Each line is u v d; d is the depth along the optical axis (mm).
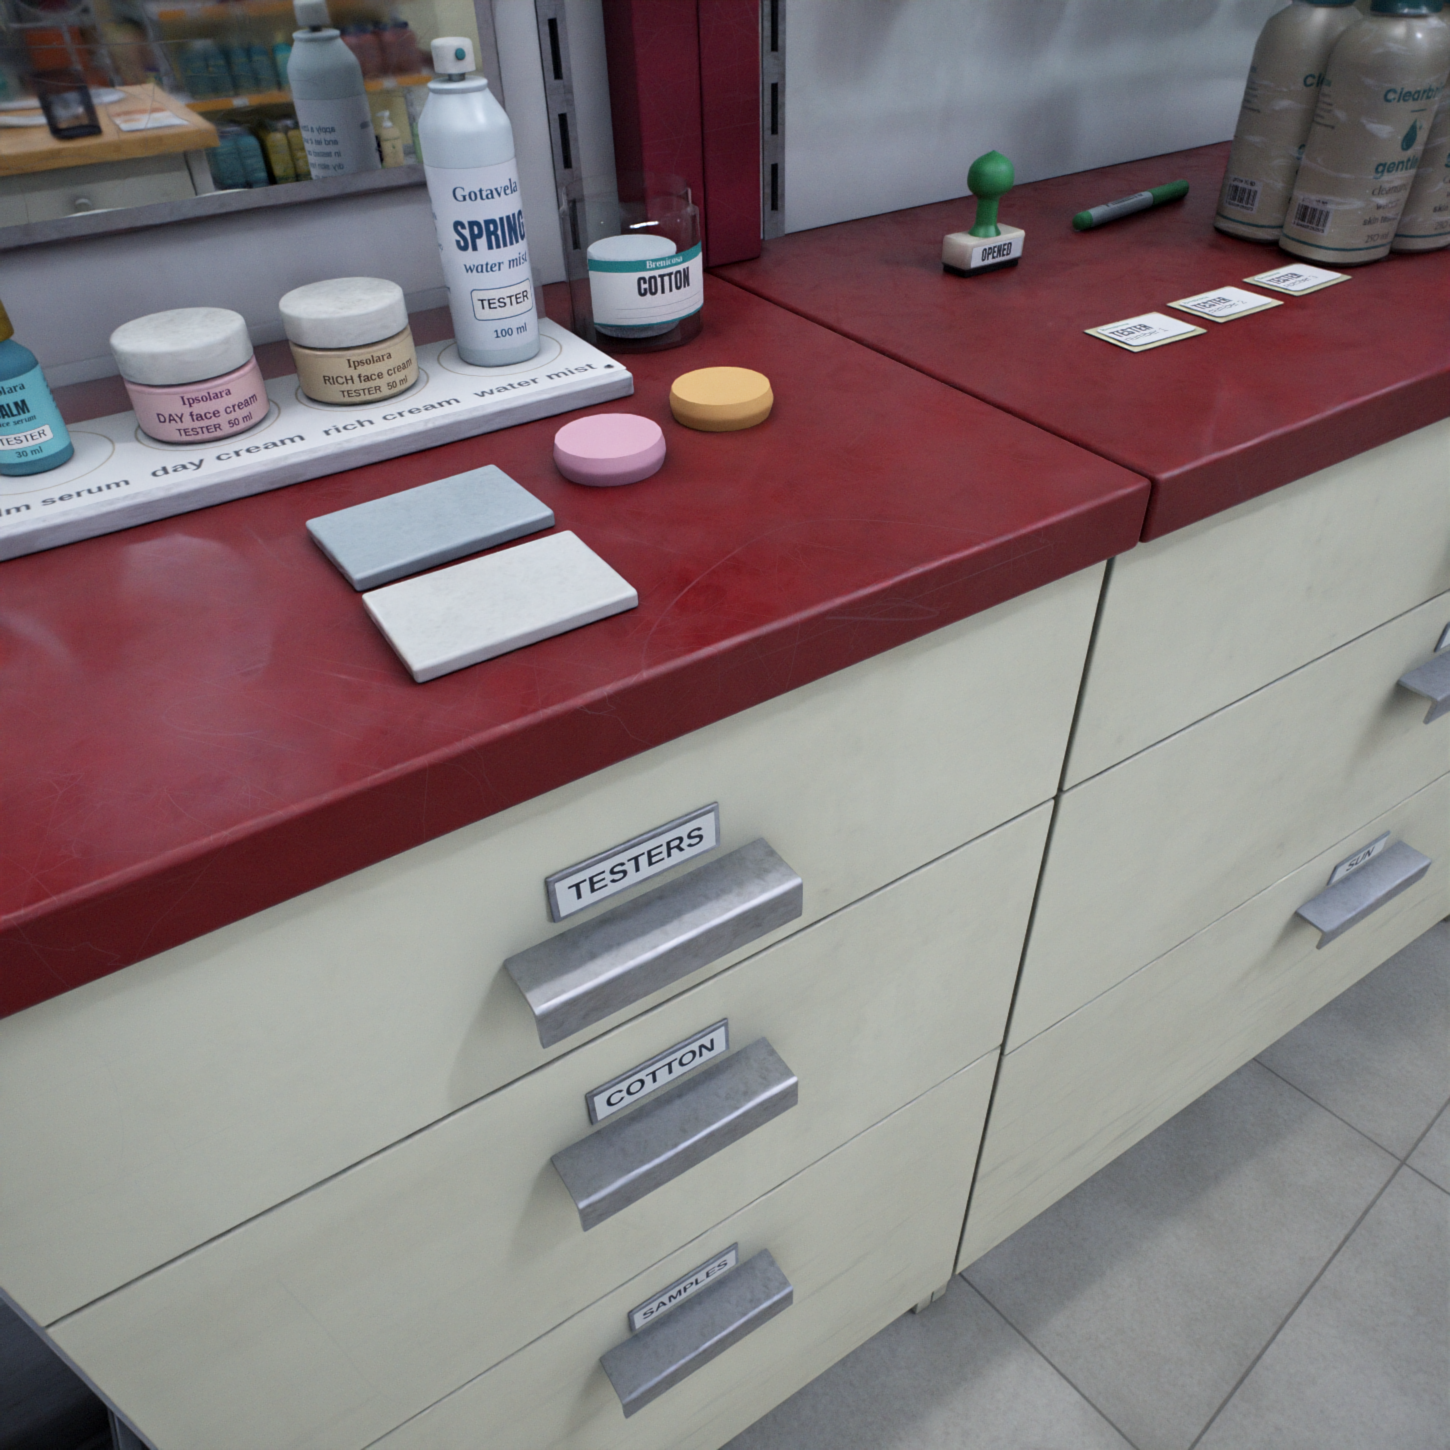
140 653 409
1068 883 703
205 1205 431
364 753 360
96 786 350
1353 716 820
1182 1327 1060
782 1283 728
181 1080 391
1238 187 761
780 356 625
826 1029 631
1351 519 652
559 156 696
